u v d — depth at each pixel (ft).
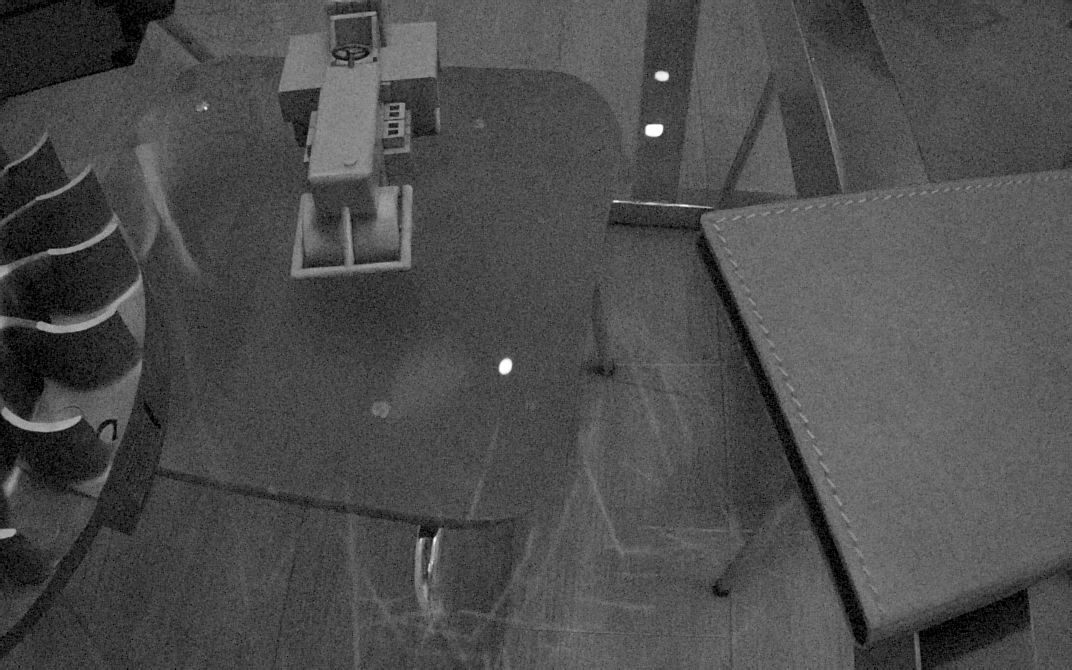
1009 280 0.597
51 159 0.604
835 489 0.498
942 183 0.659
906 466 0.505
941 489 0.495
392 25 0.702
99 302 0.549
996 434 0.517
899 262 0.606
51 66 0.798
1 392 0.491
